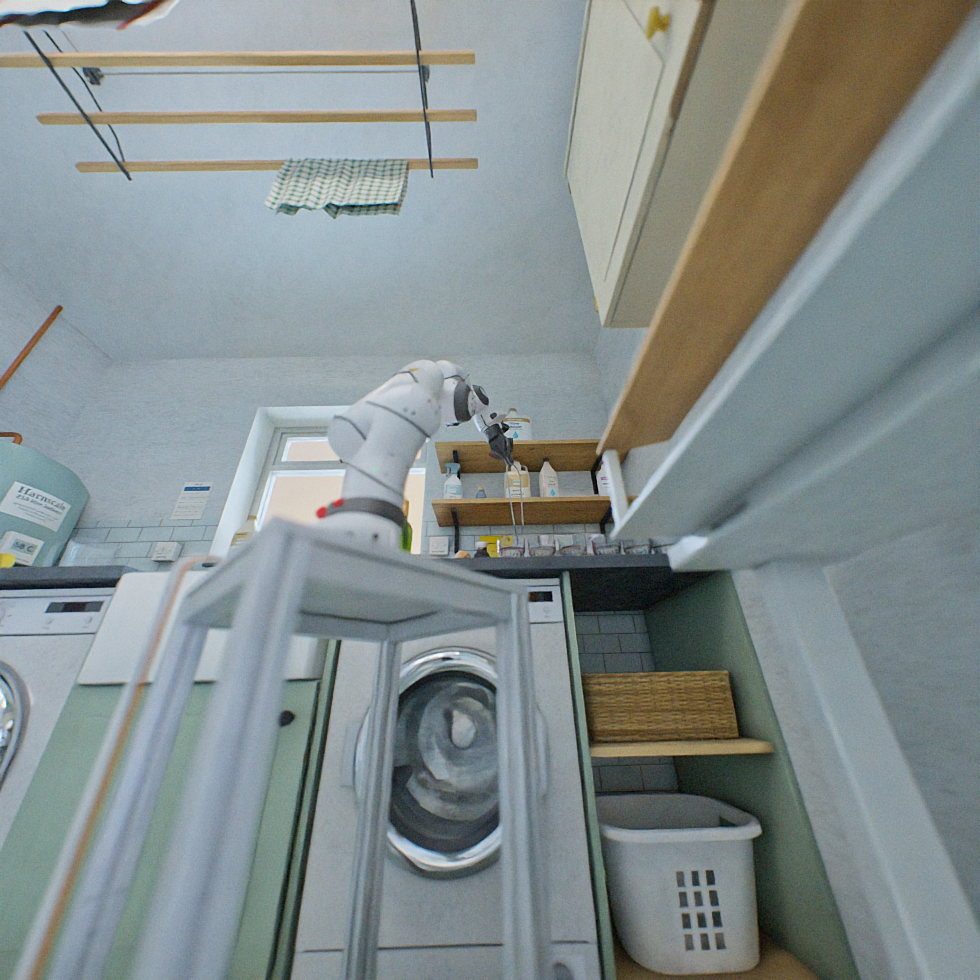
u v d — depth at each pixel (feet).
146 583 3.126
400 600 1.390
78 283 5.906
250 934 2.229
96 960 1.269
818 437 1.093
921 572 1.852
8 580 3.175
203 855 0.767
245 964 2.173
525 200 5.039
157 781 1.503
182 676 1.657
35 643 3.088
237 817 0.824
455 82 4.048
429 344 7.093
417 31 3.492
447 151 4.563
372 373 7.096
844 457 1.025
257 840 2.425
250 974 2.155
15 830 2.446
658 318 1.279
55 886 0.957
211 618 1.624
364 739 2.657
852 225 0.601
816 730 1.588
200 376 7.057
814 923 2.443
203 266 5.716
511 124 4.358
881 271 0.658
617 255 2.656
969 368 0.751
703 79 1.801
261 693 0.930
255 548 1.113
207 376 7.057
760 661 2.974
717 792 3.477
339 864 2.472
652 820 3.439
